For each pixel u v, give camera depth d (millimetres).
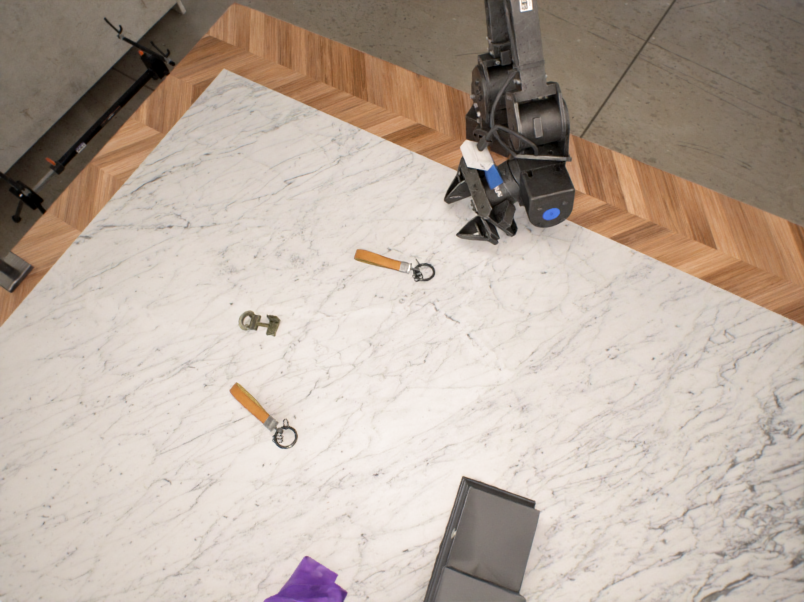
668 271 958
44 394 1009
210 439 943
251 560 866
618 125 2007
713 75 2039
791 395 862
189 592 859
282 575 853
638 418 877
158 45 2425
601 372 909
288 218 1086
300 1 2422
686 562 797
